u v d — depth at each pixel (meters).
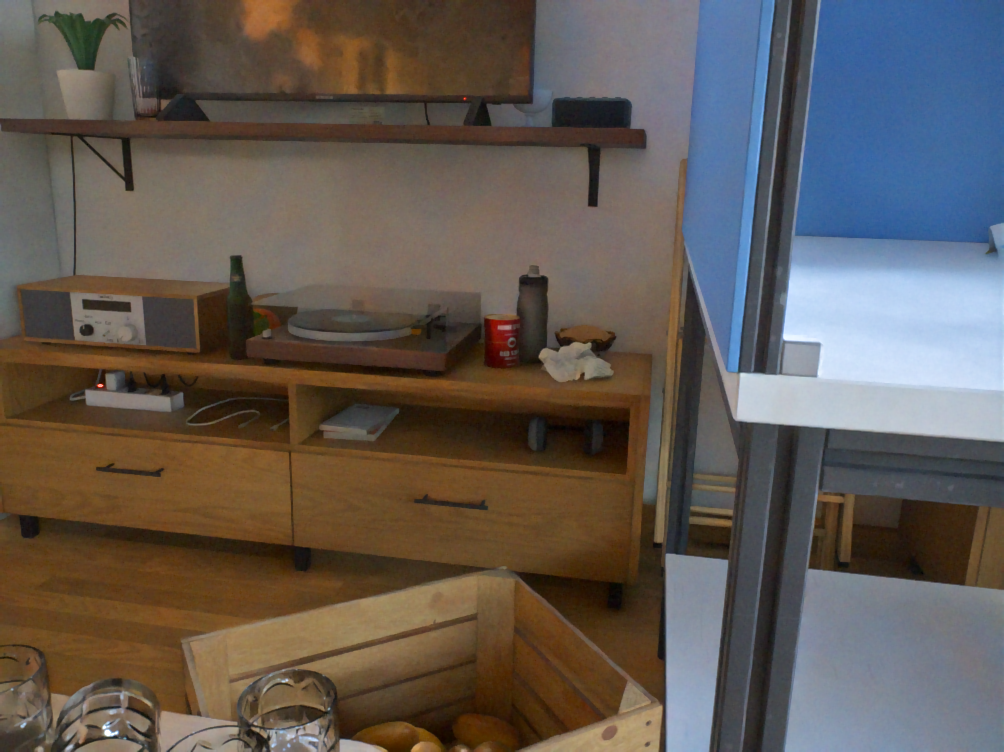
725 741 0.475
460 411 2.119
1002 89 1.311
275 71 1.875
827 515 1.853
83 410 2.043
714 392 2.054
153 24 1.903
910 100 1.340
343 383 1.777
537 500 1.733
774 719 0.465
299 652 1.179
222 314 1.937
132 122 1.861
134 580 1.864
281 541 1.876
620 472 1.716
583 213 2.012
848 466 0.428
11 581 1.845
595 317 2.067
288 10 1.837
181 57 1.909
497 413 2.110
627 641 1.672
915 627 1.318
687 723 1.073
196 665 1.068
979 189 1.350
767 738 0.469
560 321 2.086
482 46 1.776
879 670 1.200
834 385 0.406
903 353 0.472
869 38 1.330
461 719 1.318
